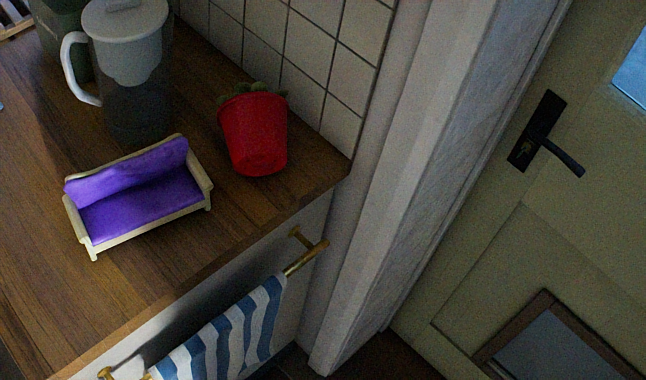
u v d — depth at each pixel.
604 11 0.720
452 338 1.517
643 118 0.769
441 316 1.498
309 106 0.927
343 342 1.376
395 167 0.829
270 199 0.862
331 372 1.586
